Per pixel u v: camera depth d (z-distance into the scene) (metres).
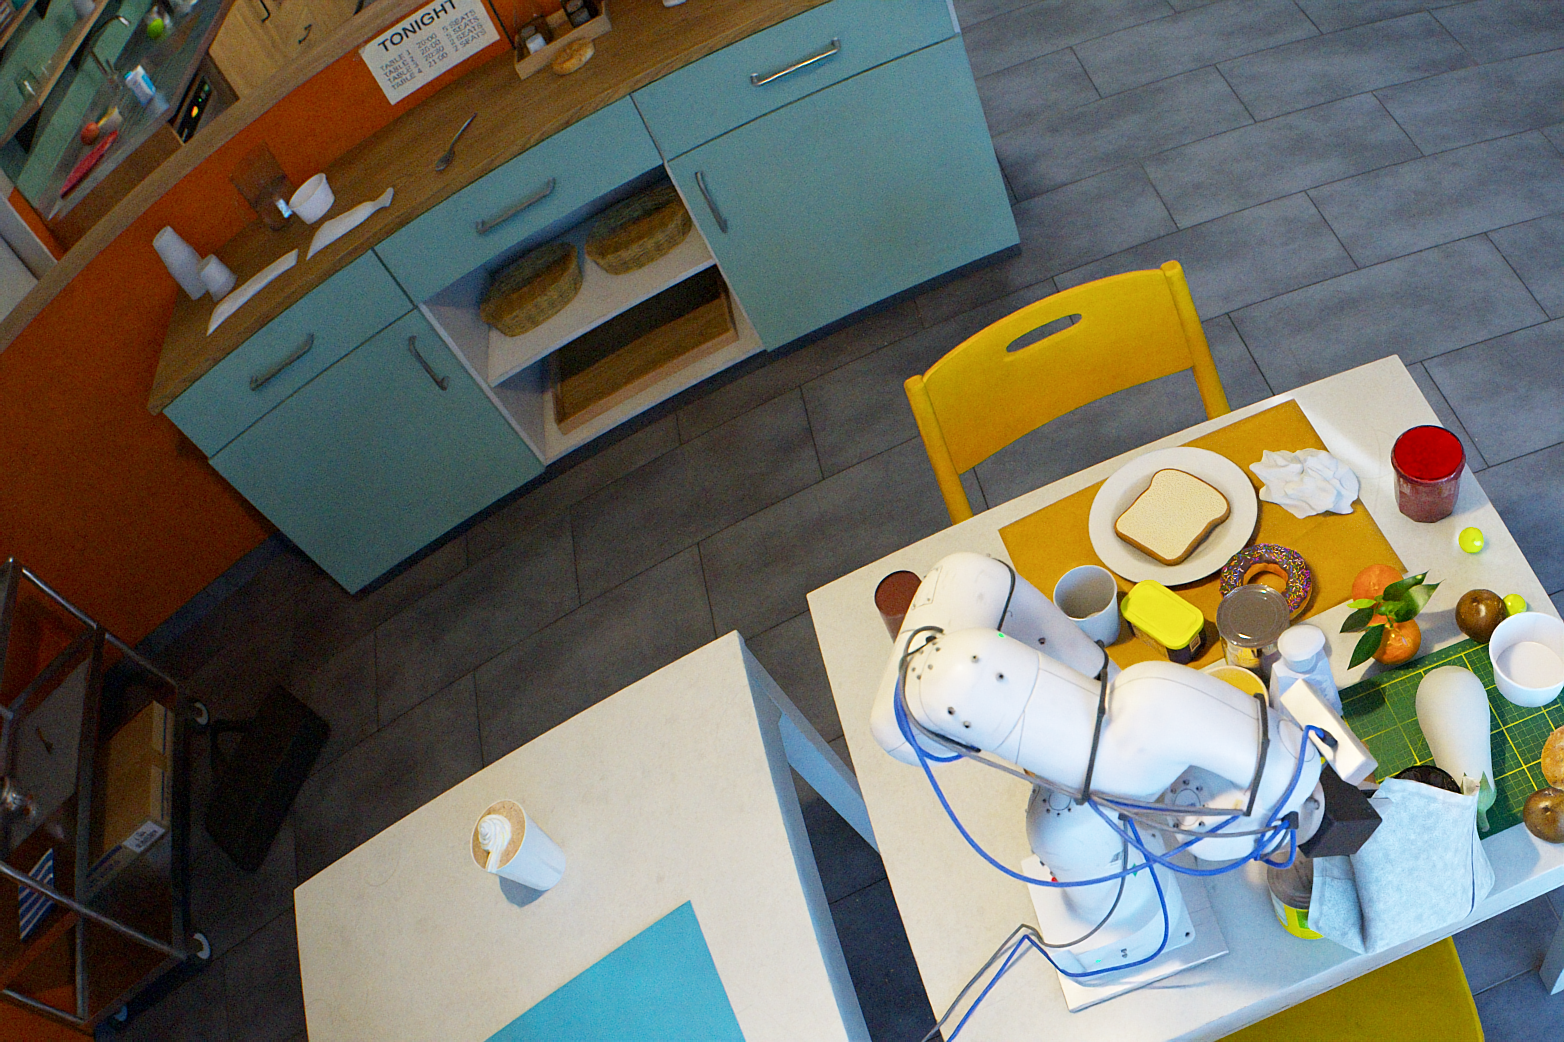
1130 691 0.892
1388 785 1.160
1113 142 2.735
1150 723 0.891
